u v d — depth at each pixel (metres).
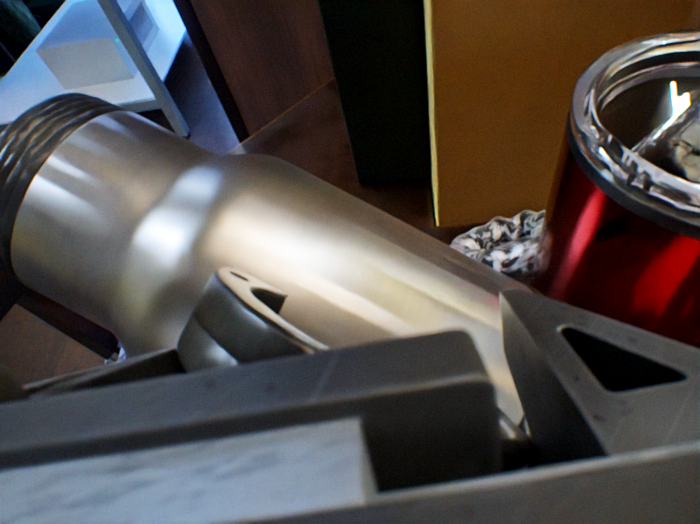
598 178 0.132
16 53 2.967
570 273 0.169
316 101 0.461
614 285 0.152
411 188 0.369
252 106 0.603
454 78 0.246
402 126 0.328
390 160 0.355
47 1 3.085
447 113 0.264
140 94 1.911
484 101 0.257
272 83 0.575
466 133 0.276
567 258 0.167
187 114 2.177
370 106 0.315
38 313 0.611
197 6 0.497
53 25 2.530
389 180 0.373
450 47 0.231
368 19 0.266
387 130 0.332
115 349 0.703
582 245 0.154
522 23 0.220
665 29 0.220
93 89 2.010
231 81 0.573
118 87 1.980
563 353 0.074
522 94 0.253
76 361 1.462
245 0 0.491
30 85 2.147
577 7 0.213
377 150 0.347
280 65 0.554
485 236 0.306
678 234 0.121
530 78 0.244
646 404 0.061
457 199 0.324
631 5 0.211
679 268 0.129
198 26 0.515
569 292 0.176
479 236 0.306
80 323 0.647
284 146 0.428
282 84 0.575
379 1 0.257
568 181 0.150
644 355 0.070
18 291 0.558
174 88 2.338
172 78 2.402
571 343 0.082
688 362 0.067
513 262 0.252
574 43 0.227
